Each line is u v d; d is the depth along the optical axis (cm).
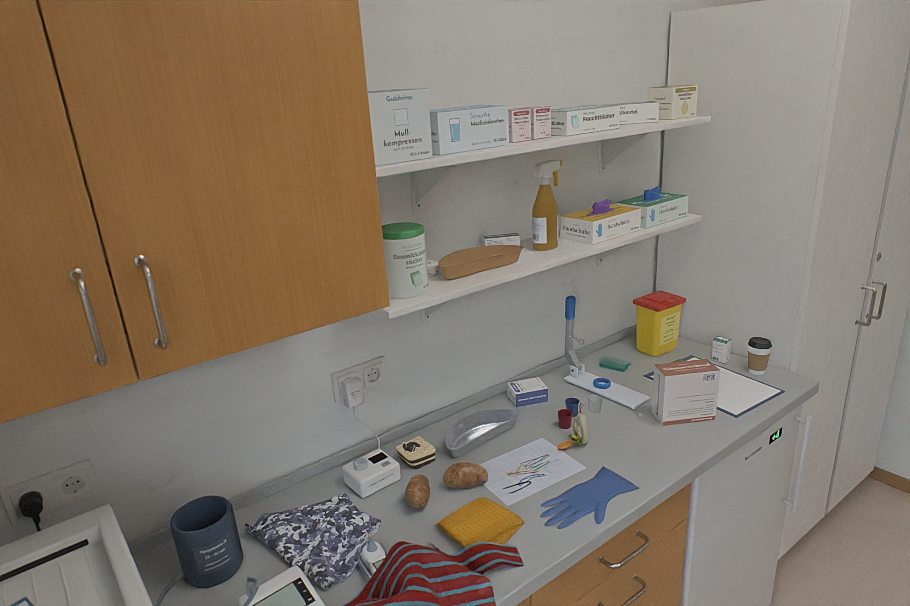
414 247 136.0
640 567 149.4
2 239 80.1
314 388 151.1
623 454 155.0
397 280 137.6
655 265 224.9
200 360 99.7
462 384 181.0
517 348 191.5
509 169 171.5
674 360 201.6
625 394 180.1
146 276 87.8
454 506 140.2
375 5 136.4
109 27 81.4
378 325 157.9
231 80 92.1
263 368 141.7
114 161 85.5
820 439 219.9
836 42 160.2
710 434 161.0
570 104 179.5
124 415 125.7
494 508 135.8
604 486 143.0
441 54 149.5
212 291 98.1
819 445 220.8
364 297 115.5
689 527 162.5
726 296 203.9
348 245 110.7
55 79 79.3
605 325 215.7
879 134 185.9
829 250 184.8
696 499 159.1
